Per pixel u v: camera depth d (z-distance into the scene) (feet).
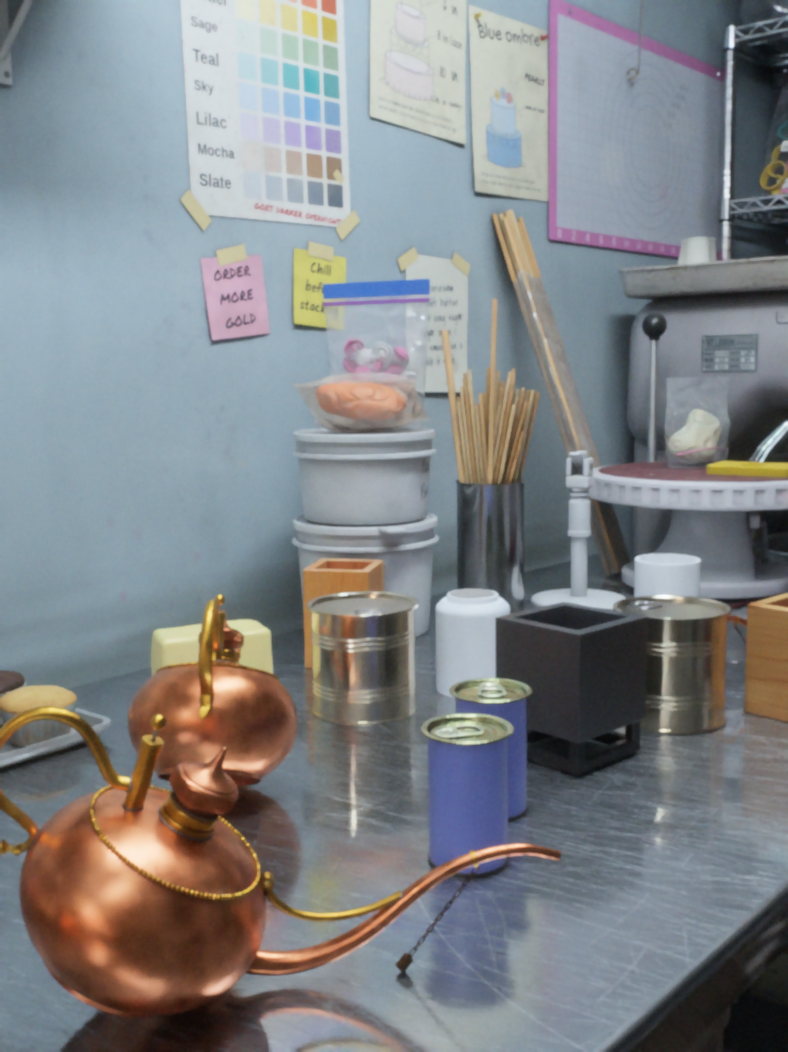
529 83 6.052
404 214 5.382
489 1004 1.879
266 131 4.680
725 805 2.713
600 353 6.841
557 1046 1.760
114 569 4.287
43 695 3.196
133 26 4.158
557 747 3.144
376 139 5.193
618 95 6.732
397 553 4.319
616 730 3.283
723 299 6.327
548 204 6.292
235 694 2.647
